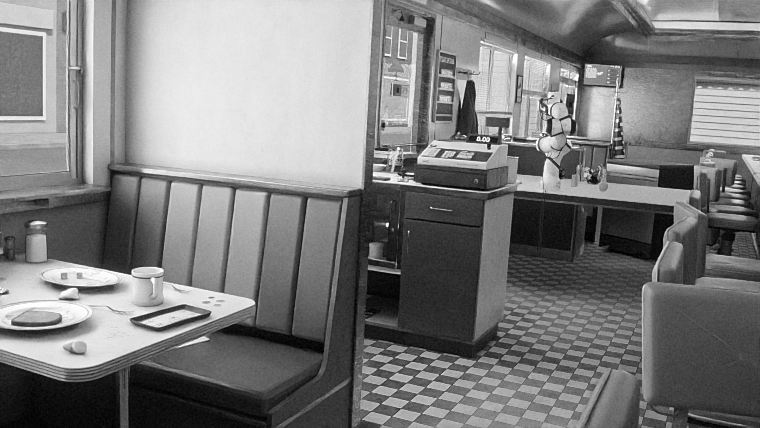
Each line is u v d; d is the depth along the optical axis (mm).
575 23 9957
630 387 996
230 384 2287
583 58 11880
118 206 2940
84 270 2327
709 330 1572
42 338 1738
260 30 2683
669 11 10336
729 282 3202
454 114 6643
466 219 3883
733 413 1577
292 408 2317
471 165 3872
